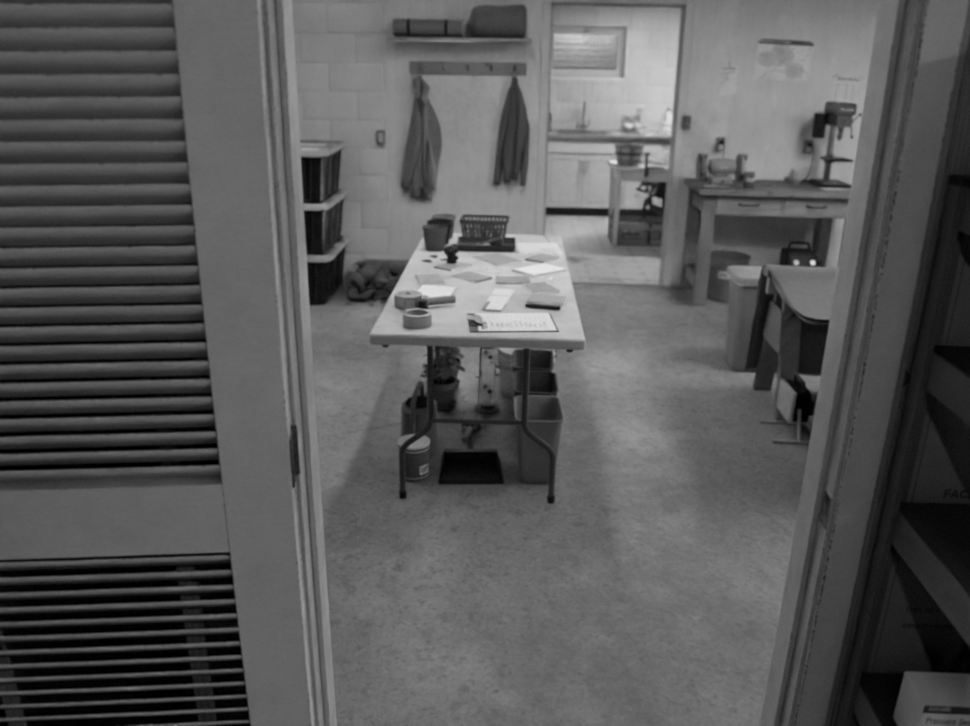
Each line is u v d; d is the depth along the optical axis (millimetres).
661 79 9322
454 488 3363
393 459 3598
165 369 1271
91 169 1151
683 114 5999
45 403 1261
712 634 2516
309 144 5877
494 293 3393
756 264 6375
